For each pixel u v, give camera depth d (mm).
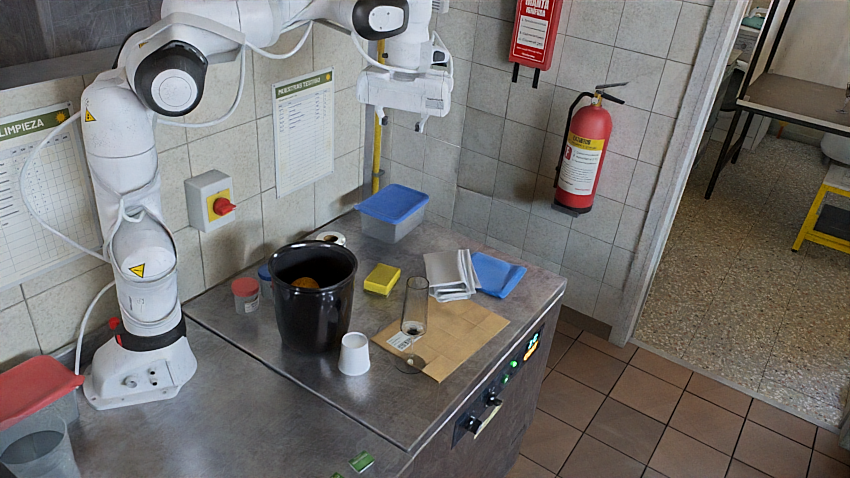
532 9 2545
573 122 2527
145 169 1119
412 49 1267
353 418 1345
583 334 3071
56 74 1165
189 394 1355
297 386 1400
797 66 4523
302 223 1890
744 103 4028
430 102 1334
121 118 1055
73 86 1182
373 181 3407
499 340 1587
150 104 1021
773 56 4547
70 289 1332
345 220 2006
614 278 2893
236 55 1111
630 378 2842
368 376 1444
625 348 3011
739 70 4981
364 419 1338
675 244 3861
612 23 2445
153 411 1309
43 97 1145
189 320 1551
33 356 1320
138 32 1100
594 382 2801
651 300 3354
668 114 2465
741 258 3790
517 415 1944
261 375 1419
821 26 4348
